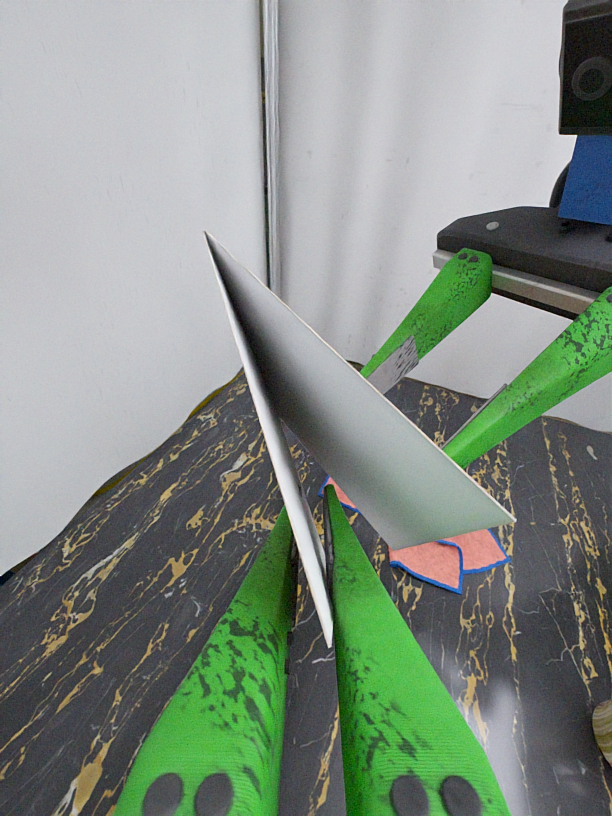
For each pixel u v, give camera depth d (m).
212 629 0.411
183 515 0.532
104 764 0.320
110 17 0.376
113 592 0.439
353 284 0.804
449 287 0.158
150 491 0.565
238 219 0.693
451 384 0.841
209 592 0.444
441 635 0.418
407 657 0.058
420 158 0.611
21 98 0.324
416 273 0.728
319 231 0.770
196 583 0.453
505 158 0.572
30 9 0.310
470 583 0.471
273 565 0.084
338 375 0.082
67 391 0.464
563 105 0.122
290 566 0.088
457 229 0.176
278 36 0.605
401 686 0.052
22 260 0.370
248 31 0.560
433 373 0.847
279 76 0.637
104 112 0.393
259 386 0.109
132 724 0.342
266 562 0.085
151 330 0.550
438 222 0.658
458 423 0.746
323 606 0.062
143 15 0.408
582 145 0.129
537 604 0.453
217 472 0.604
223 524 0.523
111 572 0.458
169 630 0.408
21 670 0.372
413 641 0.062
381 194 0.680
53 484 0.474
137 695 0.360
